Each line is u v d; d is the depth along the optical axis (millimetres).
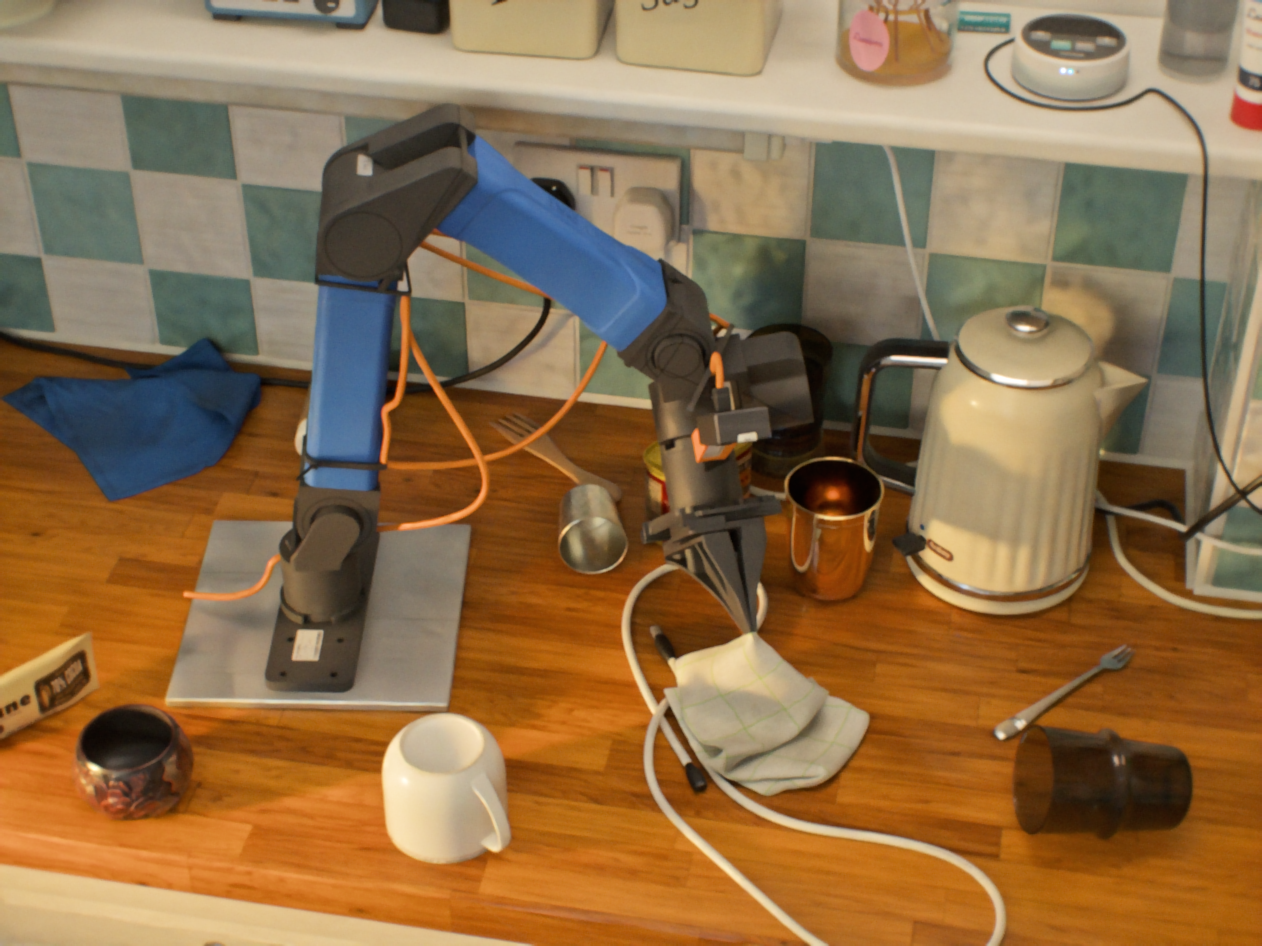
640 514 1933
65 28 1729
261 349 2109
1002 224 1869
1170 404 1947
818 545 1791
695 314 1650
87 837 1641
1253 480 1725
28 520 1929
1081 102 1631
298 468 1985
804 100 1635
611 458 1995
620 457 1996
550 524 1922
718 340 1712
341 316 1618
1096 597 1845
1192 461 1980
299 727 1730
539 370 2058
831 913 1582
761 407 1625
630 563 1882
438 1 1700
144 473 1976
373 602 1830
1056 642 1803
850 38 1641
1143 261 1865
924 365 1759
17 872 1706
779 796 1671
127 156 2001
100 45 1709
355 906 1621
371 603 1829
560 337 2030
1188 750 1707
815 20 1733
